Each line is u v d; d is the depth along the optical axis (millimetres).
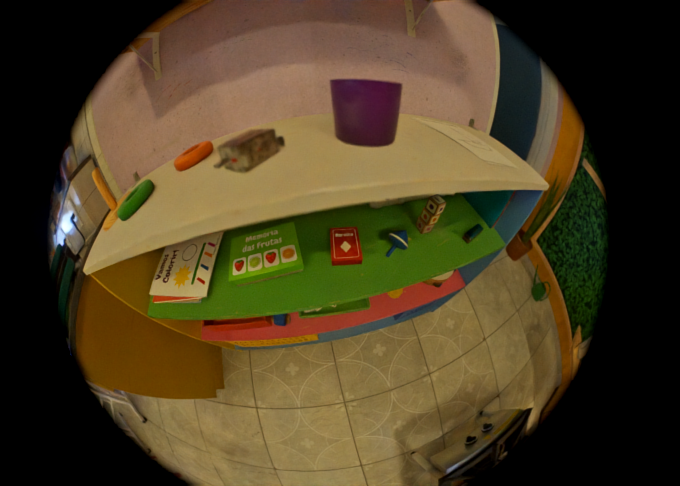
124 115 120
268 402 605
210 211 119
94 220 161
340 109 149
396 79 262
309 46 190
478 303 838
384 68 241
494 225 398
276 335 529
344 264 368
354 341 819
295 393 648
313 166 146
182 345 492
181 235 120
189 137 271
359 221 449
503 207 335
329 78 256
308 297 329
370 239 410
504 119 641
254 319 559
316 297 329
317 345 816
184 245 408
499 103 600
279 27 139
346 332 774
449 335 758
